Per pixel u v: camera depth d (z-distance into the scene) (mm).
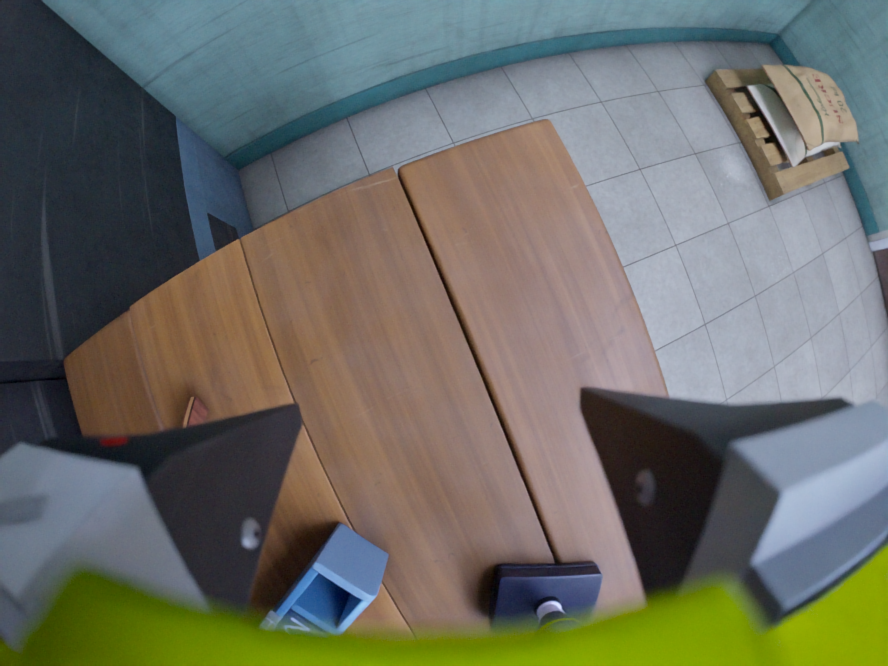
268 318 345
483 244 345
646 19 1111
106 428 344
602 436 84
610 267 344
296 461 341
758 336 1255
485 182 346
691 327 1258
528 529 339
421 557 339
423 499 340
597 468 339
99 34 427
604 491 339
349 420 342
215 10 585
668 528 52
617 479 75
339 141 1281
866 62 699
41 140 330
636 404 71
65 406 390
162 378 344
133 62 577
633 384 341
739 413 52
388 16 863
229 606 52
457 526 339
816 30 896
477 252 345
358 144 1281
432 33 999
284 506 340
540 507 340
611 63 1284
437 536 339
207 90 832
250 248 347
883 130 832
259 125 1110
